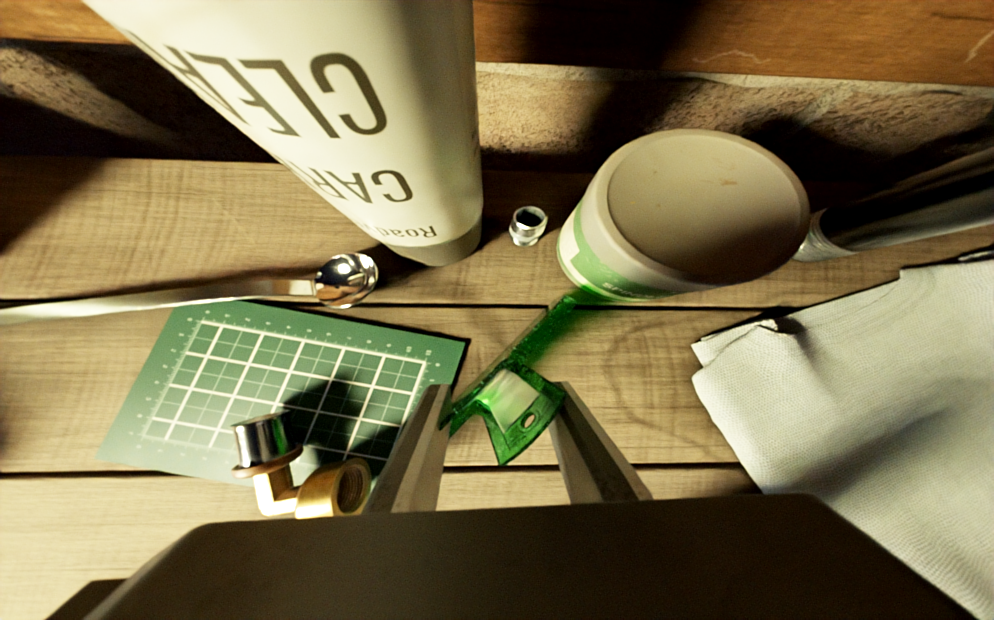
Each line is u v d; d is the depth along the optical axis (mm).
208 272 172
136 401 156
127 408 155
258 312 167
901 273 188
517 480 161
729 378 166
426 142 67
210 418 156
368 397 162
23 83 193
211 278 171
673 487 164
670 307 195
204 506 152
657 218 116
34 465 151
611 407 170
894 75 138
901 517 157
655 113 214
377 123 57
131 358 162
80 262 169
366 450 157
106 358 161
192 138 246
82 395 158
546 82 188
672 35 121
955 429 168
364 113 53
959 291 184
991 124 222
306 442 157
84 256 170
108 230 173
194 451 153
